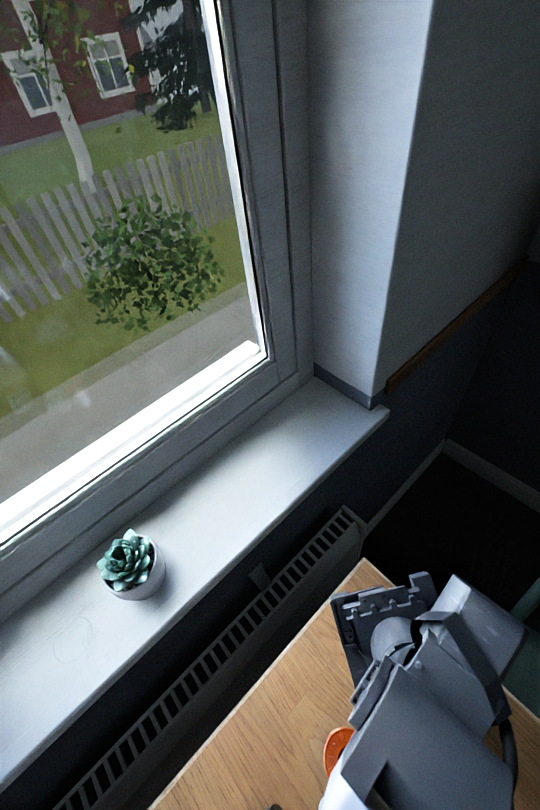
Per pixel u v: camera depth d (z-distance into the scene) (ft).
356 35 1.195
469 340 3.166
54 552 1.766
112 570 1.549
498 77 1.402
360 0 1.133
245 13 1.149
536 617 3.693
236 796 1.473
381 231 1.533
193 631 2.178
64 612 1.731
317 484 2.068
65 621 1.703
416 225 1.546
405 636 1.020
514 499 4.532
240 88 1.274
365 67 1.228
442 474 4.883
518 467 4.282
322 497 2.574
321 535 2.549
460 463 4.946
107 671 1.546
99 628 1.664
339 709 1.612
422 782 0.587
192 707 2.026
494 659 0.747
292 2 1.216
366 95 1.276
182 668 2.383
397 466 3.783
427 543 4.311
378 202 1.469
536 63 1.545
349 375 2.283
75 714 1.475
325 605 1.899
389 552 4.297
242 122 1.337
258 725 1.611
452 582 0.905
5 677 1.580
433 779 0.587
